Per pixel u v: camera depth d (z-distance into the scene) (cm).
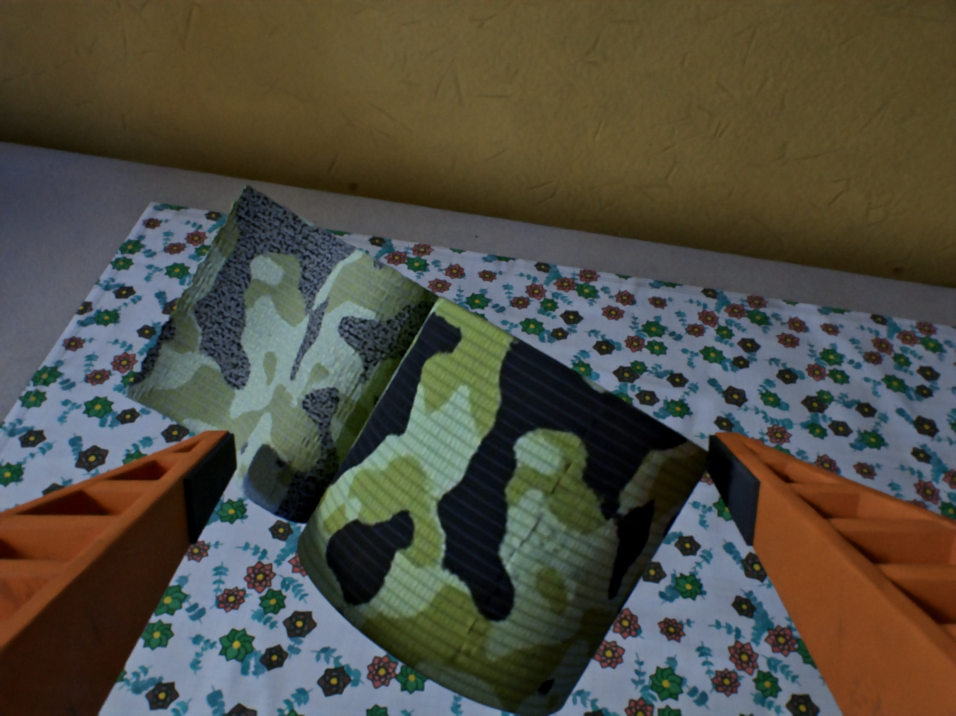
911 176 53.8
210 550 38.3
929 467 45.7
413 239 55.3
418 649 11.9
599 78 51.7
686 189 56.8
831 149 53.2
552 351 49.2
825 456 45.6
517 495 11.8
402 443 12.6
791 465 12.8
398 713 34.1
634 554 12.7
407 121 55.8
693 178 56.1
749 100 51.5
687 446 12.4
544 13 49.2
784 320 53.0
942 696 7.4
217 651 35.2
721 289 54.7
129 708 33.3
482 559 11.8
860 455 45.8
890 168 53.6
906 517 10.9
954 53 47.7
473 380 12.2
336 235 54.8
